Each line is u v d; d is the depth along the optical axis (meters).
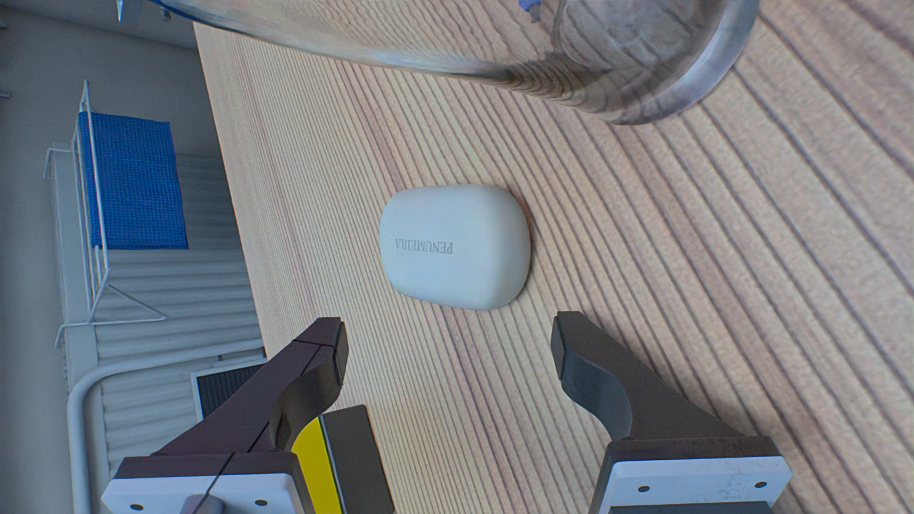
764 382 0.156
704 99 0.167
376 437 0.324
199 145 1.432
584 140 0.202
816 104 0.144
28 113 1.205
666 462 0.125
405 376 0.298
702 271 0.169
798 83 0.147
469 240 0.208
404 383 0.299
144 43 1.497
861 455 0.139
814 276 0.146
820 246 0.144
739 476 0.123
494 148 0.239
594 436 0.202
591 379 0.170
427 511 0.286
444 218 0.218
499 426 0.242
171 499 0.120
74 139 1.062
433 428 0.280
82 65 1.347
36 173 1.149
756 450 0.127
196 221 1.193
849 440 0.141
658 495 0.127
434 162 0.273
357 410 0.327
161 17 1.470
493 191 0.212
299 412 0.168
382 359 0.316
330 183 0.360
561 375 0.182
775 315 0.153
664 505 0.129
